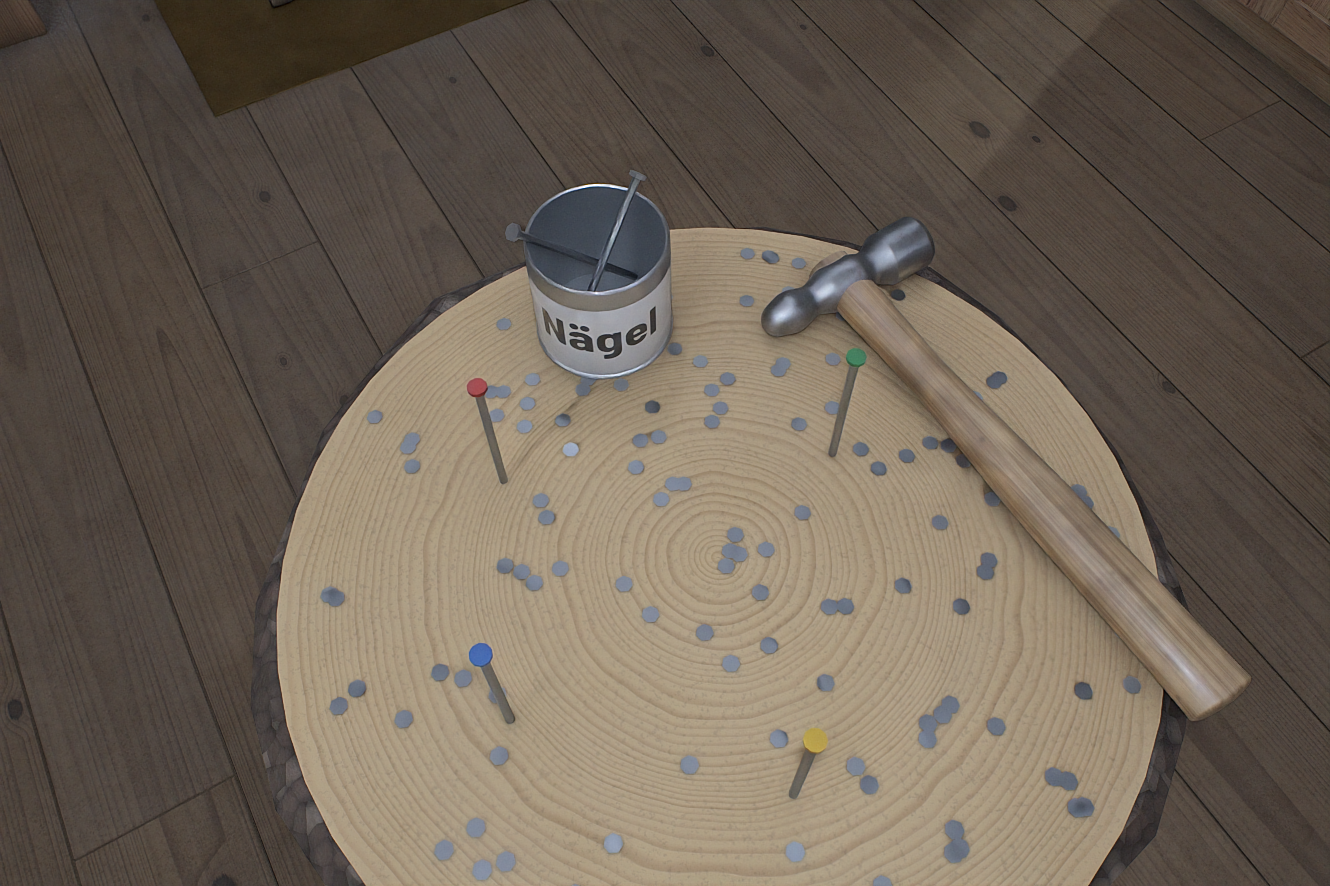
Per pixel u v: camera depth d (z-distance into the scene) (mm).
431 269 1559
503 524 524
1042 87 1744
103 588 1309
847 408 505
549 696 481
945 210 1611
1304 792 1178
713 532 522
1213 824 1161
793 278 601
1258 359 1470
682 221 1603
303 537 522
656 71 1769
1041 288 1534
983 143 1681
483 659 402
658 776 463
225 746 1212
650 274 514
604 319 524
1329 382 1450
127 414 1436
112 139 1697
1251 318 1505
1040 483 507
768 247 613
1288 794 1177
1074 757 466
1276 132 1689
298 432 1420
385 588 508
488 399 561
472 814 455
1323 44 1646
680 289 598
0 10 1759
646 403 559
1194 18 1827
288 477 1386
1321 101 1723
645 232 560
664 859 446
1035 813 454
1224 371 1460
